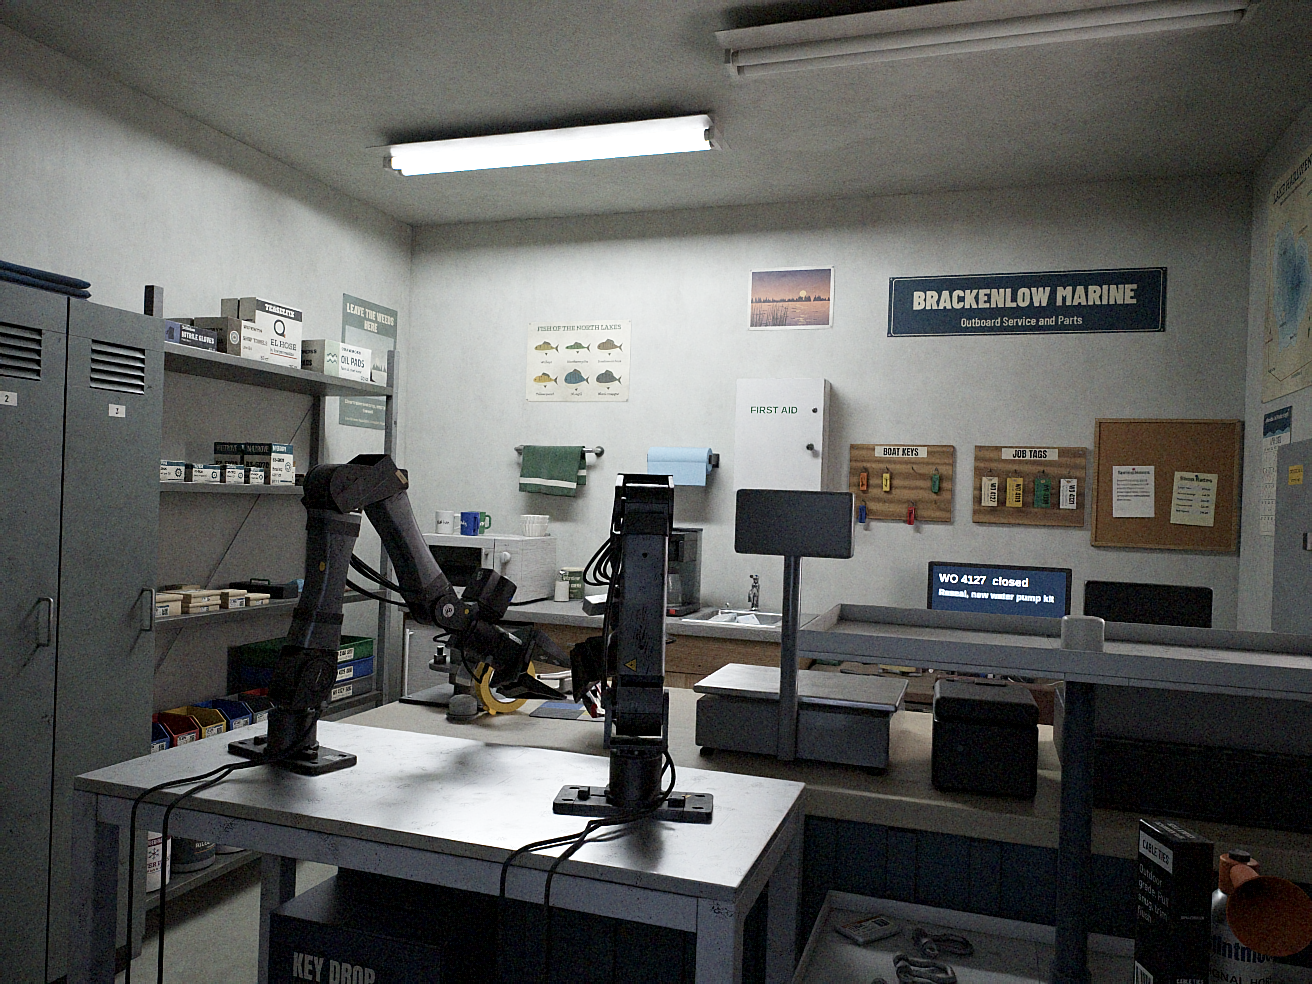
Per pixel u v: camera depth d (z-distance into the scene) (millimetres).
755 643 3446
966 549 3767
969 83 2827
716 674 1634
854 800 1334
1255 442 3315
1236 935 912
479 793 1198
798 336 3985
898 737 1672
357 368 3622
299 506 3892
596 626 3599
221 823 1137
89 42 2760
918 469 3814
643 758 1145
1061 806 1069
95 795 1198
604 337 4257
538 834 1061
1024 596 3507
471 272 4475
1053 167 3491
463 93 3023
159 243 3194
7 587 2252
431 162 3403
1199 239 3518
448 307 4512
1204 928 959
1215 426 3486
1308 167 2848
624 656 1186
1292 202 2989
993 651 956
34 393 2299
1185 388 3528
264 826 1117
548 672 3704
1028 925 1220
